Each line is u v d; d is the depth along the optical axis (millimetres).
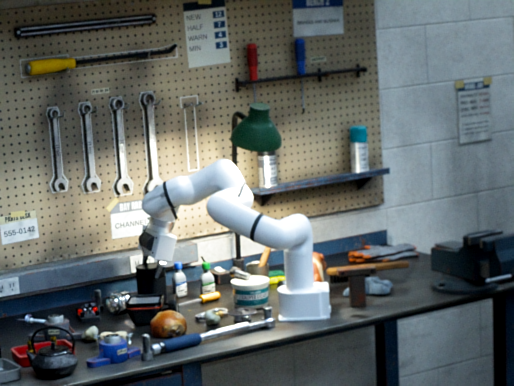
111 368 3503
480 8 4738
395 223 4709
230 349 3584
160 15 4196
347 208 4590
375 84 4568
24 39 4023
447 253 3986
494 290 3940
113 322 3952
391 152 4659
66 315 4078
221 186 3895
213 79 4305
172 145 4278
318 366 4657
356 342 4710
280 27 4381
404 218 4722
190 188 3935
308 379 4647
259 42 4356
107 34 4131
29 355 3495
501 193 4894
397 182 4688
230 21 4301
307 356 4632
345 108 4530
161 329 3734
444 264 4007
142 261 4140
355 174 4472
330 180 4436
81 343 3760
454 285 3937
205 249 4404
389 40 4591
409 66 4641
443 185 4775
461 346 4915
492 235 3886
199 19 4254
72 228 4175
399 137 4665
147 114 4213
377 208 4667
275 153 4366
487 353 4974
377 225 4677
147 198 3998
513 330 4059
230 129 4356
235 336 3698
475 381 4969
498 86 4820
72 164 4145
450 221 4811
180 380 3579
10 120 4041
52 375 3446
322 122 4499
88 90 4132
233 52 4322
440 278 4010
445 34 4688
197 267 4371
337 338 4674
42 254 4146
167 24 4211
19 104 4046
